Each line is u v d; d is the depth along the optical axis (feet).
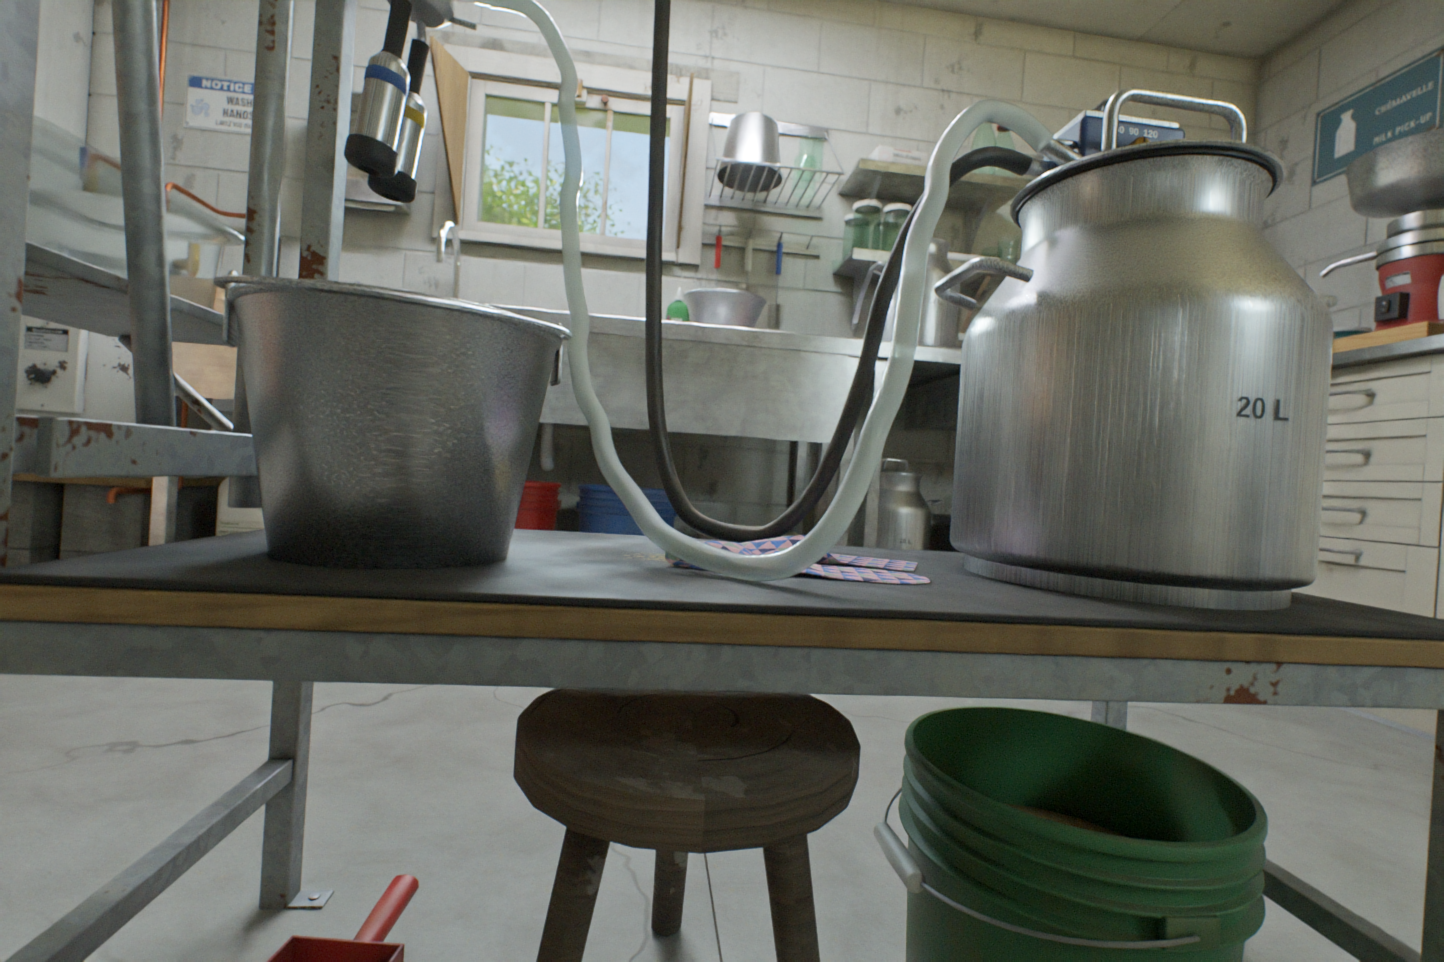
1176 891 1.612
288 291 1.321
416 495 1.424
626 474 1.862
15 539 5.600
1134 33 8.327
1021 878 1.699
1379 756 4.525
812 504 2.283
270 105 1.912
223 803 2.000
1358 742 4.779
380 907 2.097
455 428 1.445
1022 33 8.285
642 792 1.461
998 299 1.983
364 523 1.396
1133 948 1.620
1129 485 1.630
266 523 1.472
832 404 5.962
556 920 1.674
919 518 6.445
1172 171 1.748
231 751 3.503
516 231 7.584
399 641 1.220
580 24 7.625
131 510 5.707
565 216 2.255
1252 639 1.421
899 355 1.577
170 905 2.312
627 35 7.692
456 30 7.462
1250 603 1.642
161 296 1.522
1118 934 1.616
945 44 8.162
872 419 1.552
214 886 2.426
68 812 2.840
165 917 2.252
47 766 3.220
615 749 1.668
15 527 5.599
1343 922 1.778
